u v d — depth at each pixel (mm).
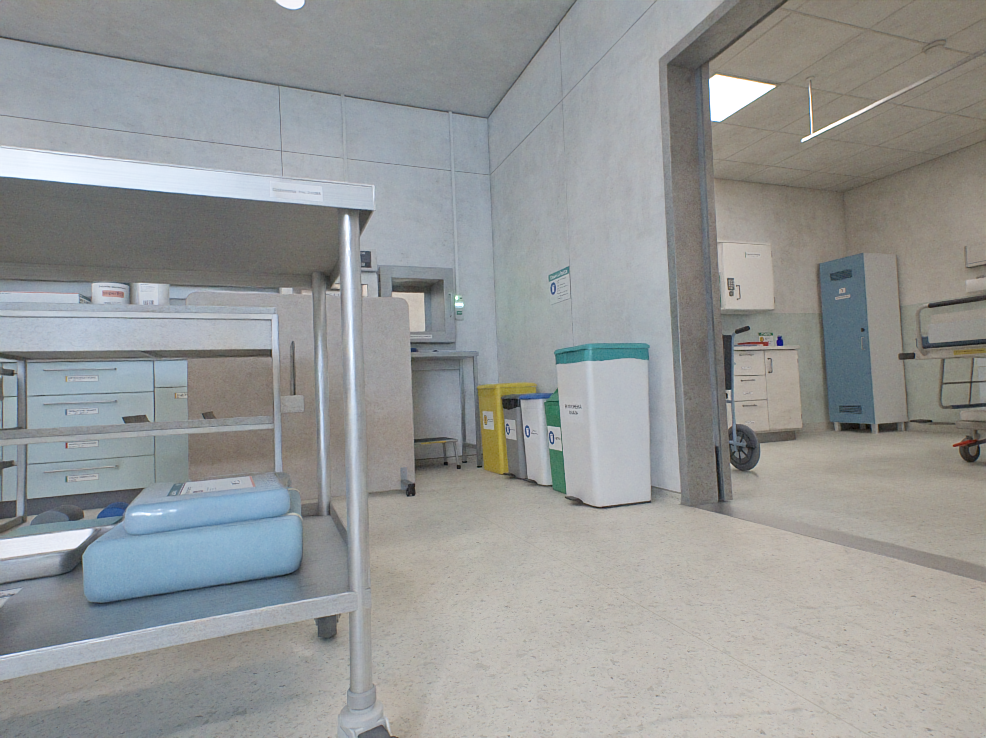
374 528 2515
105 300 2000
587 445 2750
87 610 818
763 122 4728
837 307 6149
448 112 4898
